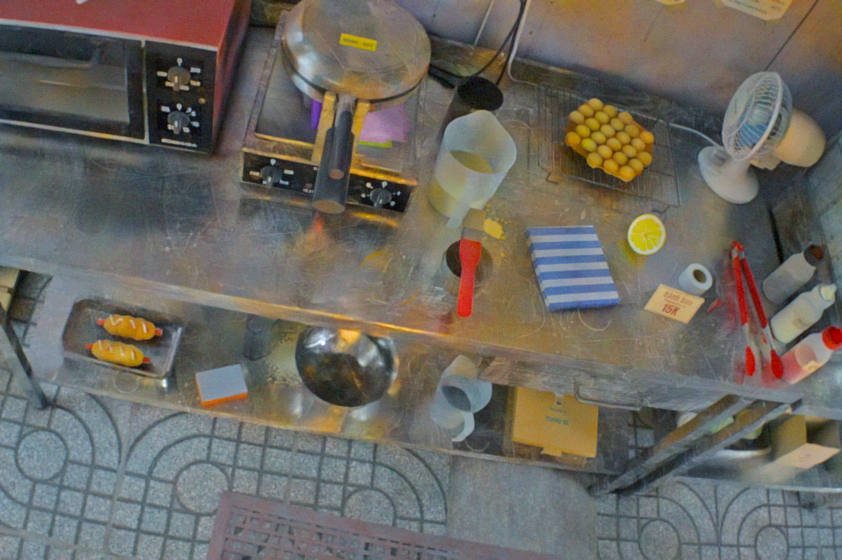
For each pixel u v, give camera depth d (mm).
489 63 1313
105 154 1135
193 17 995
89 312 1640
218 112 1129
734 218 1417
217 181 1161
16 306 1801
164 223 1100
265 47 1335
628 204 1357
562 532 1864
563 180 1345
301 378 1652
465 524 1817
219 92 1089
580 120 1364
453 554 1763
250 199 1159
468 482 1876
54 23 933
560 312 1195
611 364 1170
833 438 1827
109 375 1581
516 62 1422
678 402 1302
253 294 1078
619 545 1881
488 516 1841
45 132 1128
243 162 1114
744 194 1433
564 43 1416
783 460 1873
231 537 1655
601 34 1387
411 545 1751
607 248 1289
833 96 1441
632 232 1292
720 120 1499
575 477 1953
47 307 1619
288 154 1101
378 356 1734
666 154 1458
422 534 1775
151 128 1111
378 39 1032
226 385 1609
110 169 1124
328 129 965
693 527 1956
